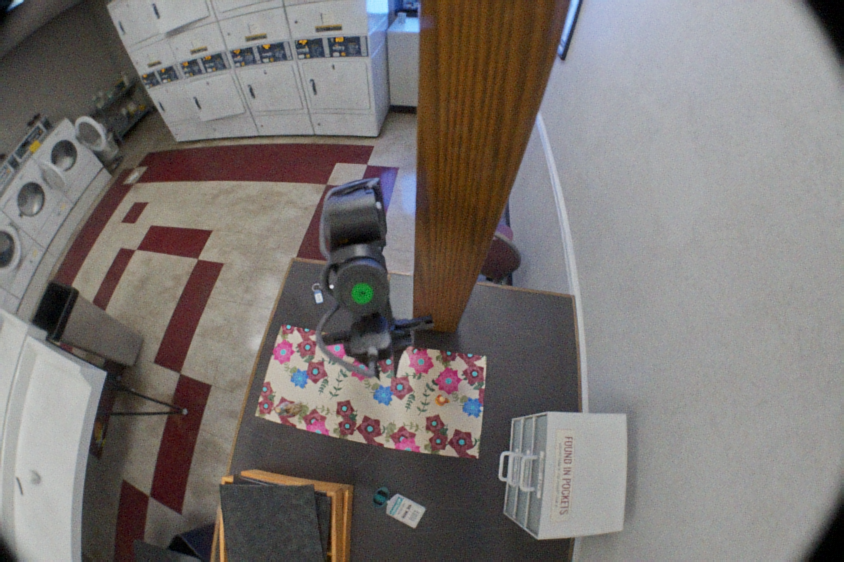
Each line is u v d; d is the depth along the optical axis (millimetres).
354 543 614
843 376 112
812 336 178
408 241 2200
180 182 2611
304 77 2244
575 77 1054
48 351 790
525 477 585
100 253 2176
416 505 668
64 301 1283
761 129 260
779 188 243
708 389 371
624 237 731
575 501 466
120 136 3084
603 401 716
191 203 2444
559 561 569
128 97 3216
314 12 1715
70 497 564
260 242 2199
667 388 483
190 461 1403
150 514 1180
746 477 228
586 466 500
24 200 1713
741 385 298
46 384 781
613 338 731
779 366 230
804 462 135
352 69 2155
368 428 771
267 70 2172
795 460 152
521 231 1841
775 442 199
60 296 1248
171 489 1294
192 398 1601
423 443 753
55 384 792
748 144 297
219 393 1632
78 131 2011
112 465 1288
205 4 1539
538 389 822
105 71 2567
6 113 1191
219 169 2672
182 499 1275
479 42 223
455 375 846
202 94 2299
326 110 2550
